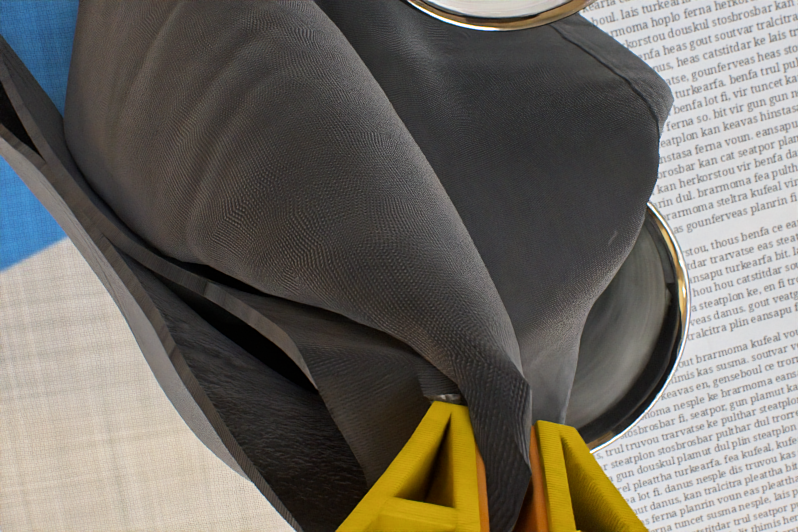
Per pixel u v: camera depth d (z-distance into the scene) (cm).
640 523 12.6
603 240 30.5
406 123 30.2
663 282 33.5
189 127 20.4
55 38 38.5
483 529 12.1
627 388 34.2
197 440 42.1
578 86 31.8
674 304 33.0
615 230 30.5
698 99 41.3
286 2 22.7
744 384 43.9
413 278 15.3
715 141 41.7
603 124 30.9
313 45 21.3
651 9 40.5
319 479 15.0
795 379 44.1
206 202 18.9
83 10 28.2
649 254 34.0
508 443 13.0
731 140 41.8
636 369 34.3
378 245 16.0
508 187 30.4
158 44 22.8
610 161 30.5
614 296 36.9
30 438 41.4
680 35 40.8
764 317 43.4
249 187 18.2
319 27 22.3
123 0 25.0
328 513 14.7
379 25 30.7
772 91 41.6
